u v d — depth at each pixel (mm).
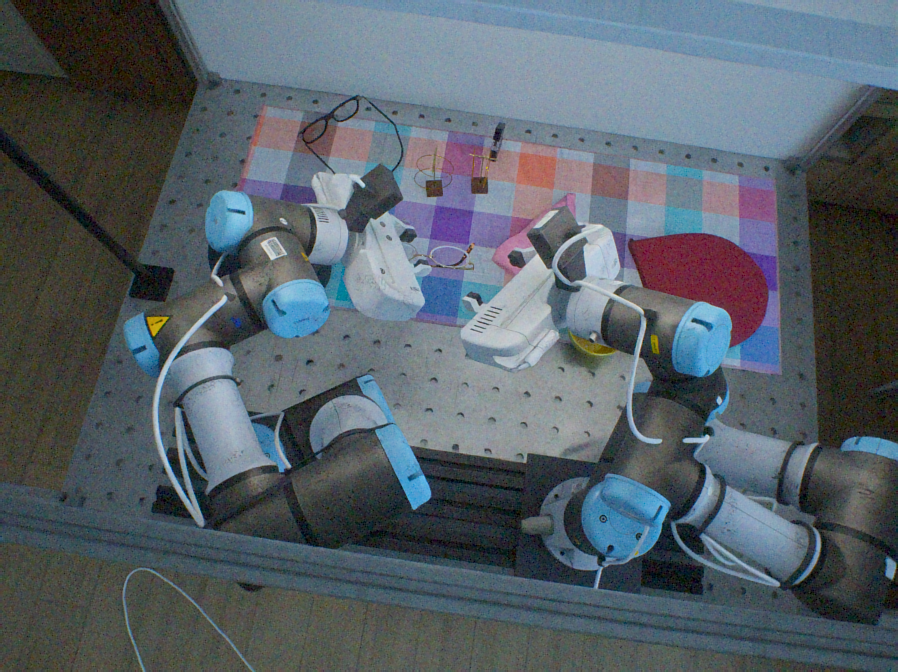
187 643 1621
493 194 1091
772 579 547
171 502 875
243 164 1106
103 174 2054
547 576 852
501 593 279
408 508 506
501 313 620
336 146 1109
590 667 1642
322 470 494
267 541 281
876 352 1962
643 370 1001
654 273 1041
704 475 548
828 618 549
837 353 1955
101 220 2000
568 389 986
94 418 941
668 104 1050
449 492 889
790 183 1125
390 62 1051
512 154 1118
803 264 1074
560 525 805
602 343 577
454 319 1014
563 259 552
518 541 866
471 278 1038
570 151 1126
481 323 621
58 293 1915
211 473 506
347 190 735
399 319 722
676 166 1125
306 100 1140
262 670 1609
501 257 1034
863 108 964
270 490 484
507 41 971
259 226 591
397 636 1649
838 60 364
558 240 548
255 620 1647
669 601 280
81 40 1814
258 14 987
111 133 2106
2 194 2017
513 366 579
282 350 987
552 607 281
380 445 500
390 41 1005
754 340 1023
